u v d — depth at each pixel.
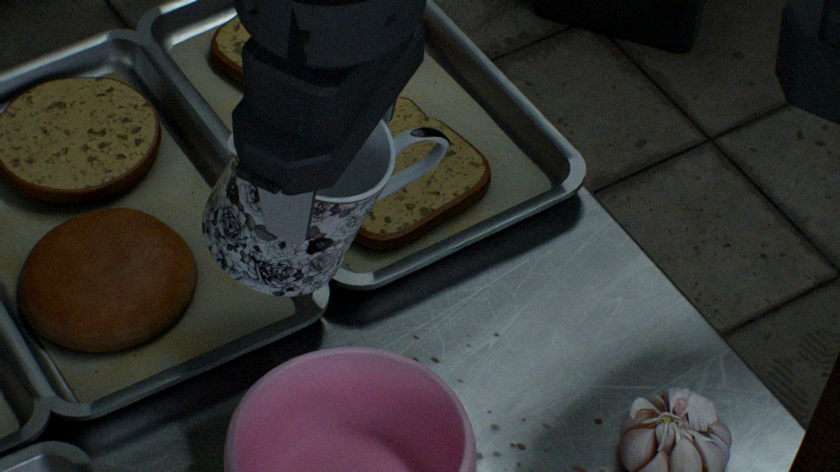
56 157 1.244
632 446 1.092
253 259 1.085
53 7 2.665
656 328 1.179
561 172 1.246
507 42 2.611
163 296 1.168
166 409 1.143
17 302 1.191
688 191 2.437
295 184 0.988
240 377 1.158
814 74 0.630
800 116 2.519
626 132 2.503
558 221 1.234
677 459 1.082
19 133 1.259
